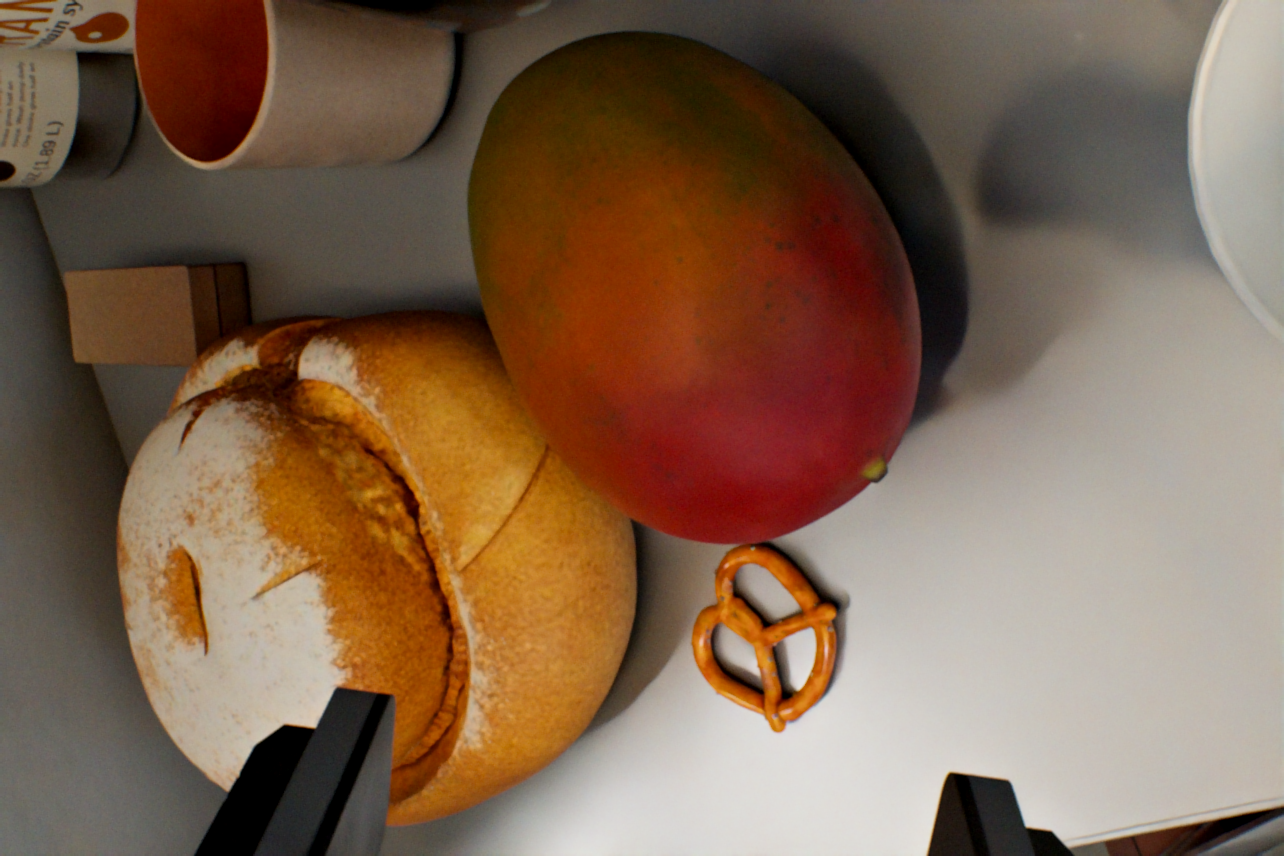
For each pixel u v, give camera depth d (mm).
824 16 403
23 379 696
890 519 414
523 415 454
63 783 639
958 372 392
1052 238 369
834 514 426
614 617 457
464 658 474
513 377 381
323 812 147
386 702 168
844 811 441
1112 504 369
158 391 665
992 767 404
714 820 476
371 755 161
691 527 364
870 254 345
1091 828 387
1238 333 342
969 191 382
